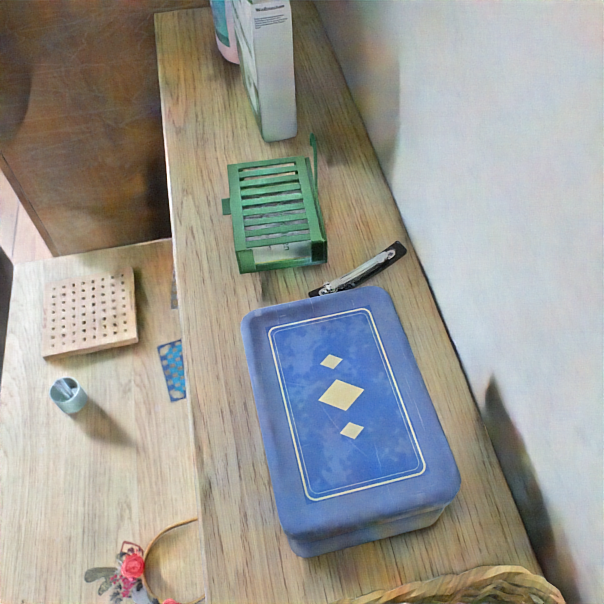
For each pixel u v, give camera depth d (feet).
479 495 1.311
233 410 1.447
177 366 3.549
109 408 3.402
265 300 1.638
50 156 3.675
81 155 3.717
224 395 1.471
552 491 1.120
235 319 1.604
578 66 0.806
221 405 1.456
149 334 3.692
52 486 3.142
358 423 1.178
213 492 1.330
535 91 0.928
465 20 1.130
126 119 3.573
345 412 1.193
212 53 2.352
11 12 2.935
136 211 4.196
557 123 0.883
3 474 3.186
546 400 1.080
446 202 1.414
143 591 2.813
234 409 1.449
